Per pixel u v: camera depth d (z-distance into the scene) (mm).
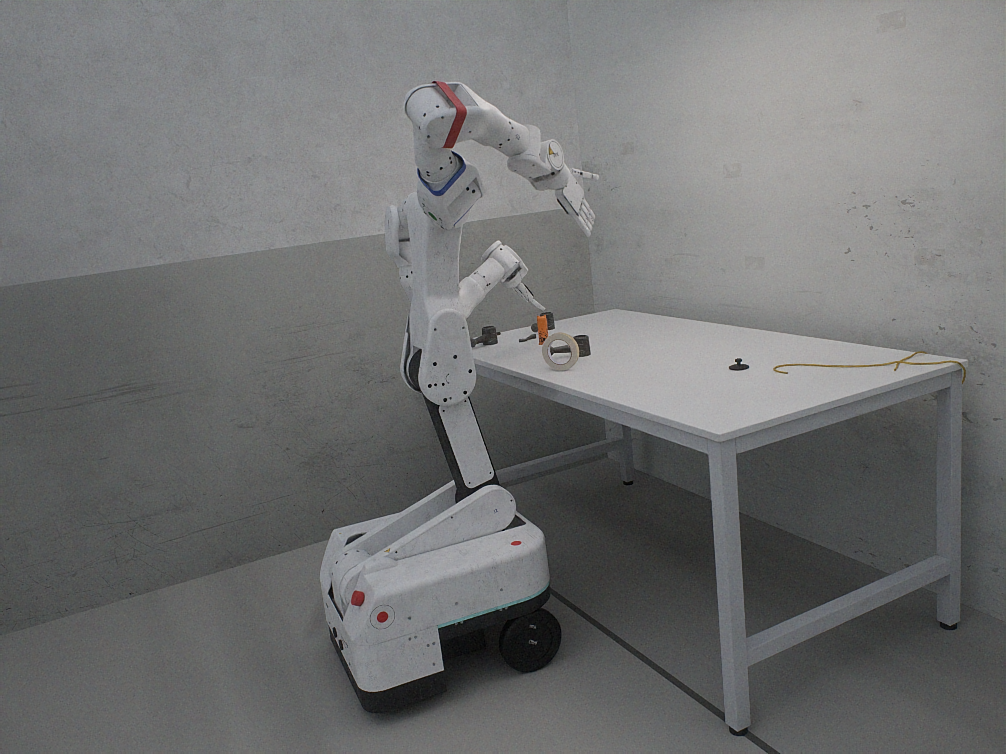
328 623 2597
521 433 3886
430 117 1829
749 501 3276
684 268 3335
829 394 2069
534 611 2397
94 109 2911
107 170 2956
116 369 3064
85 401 3033
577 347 2599
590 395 2322
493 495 2447
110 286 3015
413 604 2226
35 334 2930
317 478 3472
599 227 3796
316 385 3412
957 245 2305
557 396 2509
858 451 2753
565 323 3424
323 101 3259
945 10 2203
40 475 3002
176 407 3178
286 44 3166
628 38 3352
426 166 1950
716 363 2498
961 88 2207
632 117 3430
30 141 2839
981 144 2191
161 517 3212
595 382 2441
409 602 2221
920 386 2174
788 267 2857
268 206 3223
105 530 3128
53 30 2822
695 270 3280
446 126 1853
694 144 3141
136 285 3053
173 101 3019
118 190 2981
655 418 2073
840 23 2487
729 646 2013
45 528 3035
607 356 2752
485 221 3646
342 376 3456
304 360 3374
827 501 2917
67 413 3012
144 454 3151
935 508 2538
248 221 3198
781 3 2661
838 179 2606
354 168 3352
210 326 3191
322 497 3494
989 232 2219
